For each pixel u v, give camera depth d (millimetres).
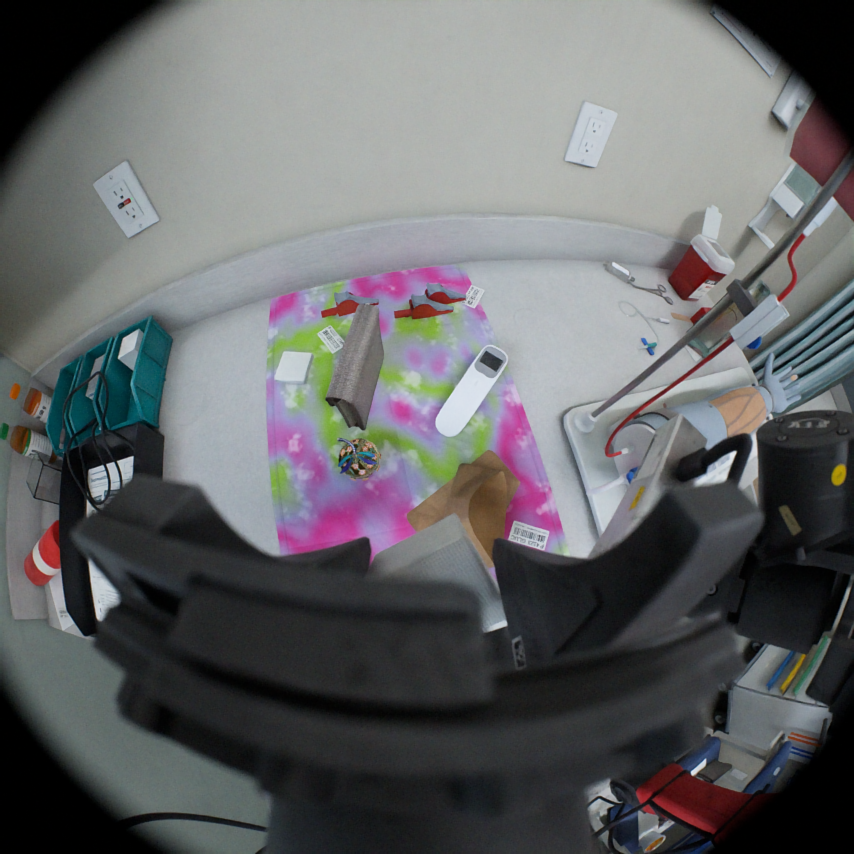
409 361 424
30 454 239
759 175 254
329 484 357
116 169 141
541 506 362
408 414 396
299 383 400
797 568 58
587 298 503
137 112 98
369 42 142
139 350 328
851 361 435
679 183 348
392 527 344
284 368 399
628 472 279
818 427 54
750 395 303
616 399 304
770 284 698
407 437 385
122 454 339
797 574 56
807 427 60
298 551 325
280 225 357
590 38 126
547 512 359
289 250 388
